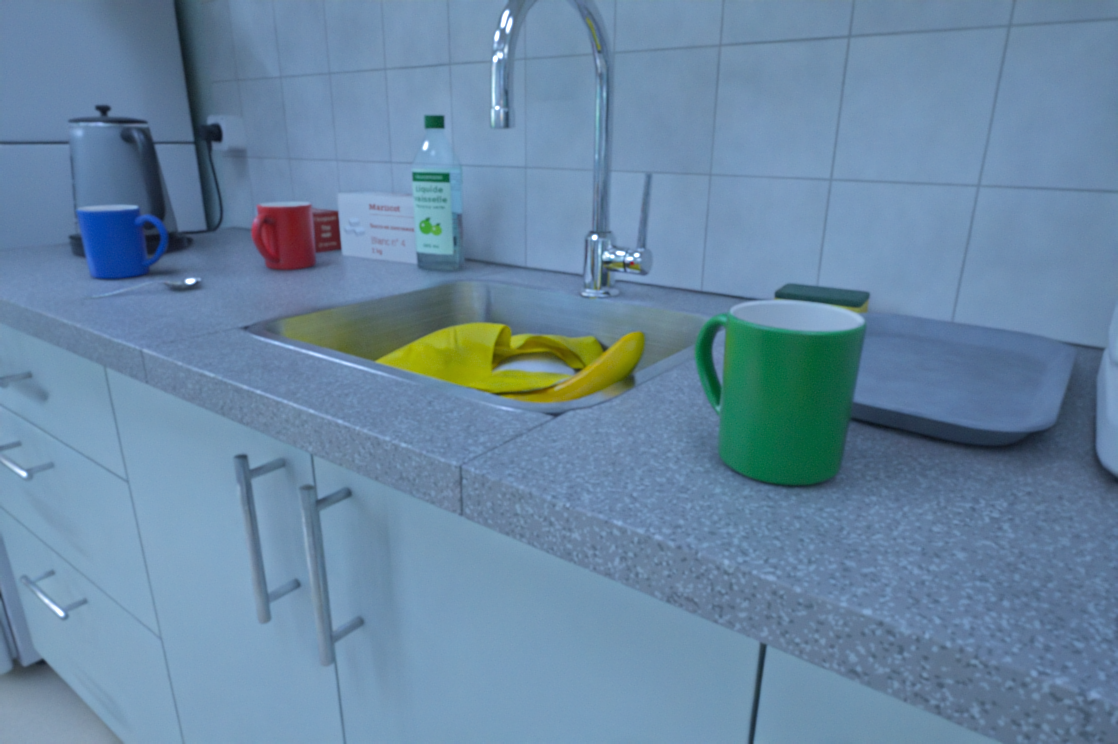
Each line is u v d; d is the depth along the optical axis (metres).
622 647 0.445
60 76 1.319
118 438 0.861
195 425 0.724
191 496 0.776
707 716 0.419
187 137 1.526
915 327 0.726
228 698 0.865
